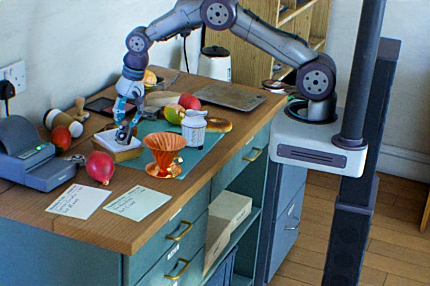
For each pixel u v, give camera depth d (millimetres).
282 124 1778
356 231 1873
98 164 1778
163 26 1771
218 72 2768
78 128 2010
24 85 1979
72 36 2161
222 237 2398
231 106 2320
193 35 3021
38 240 1688
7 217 1677
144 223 1660
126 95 1855
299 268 3159
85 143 2002
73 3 2122
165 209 1727
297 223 3022
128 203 1729
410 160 4033
